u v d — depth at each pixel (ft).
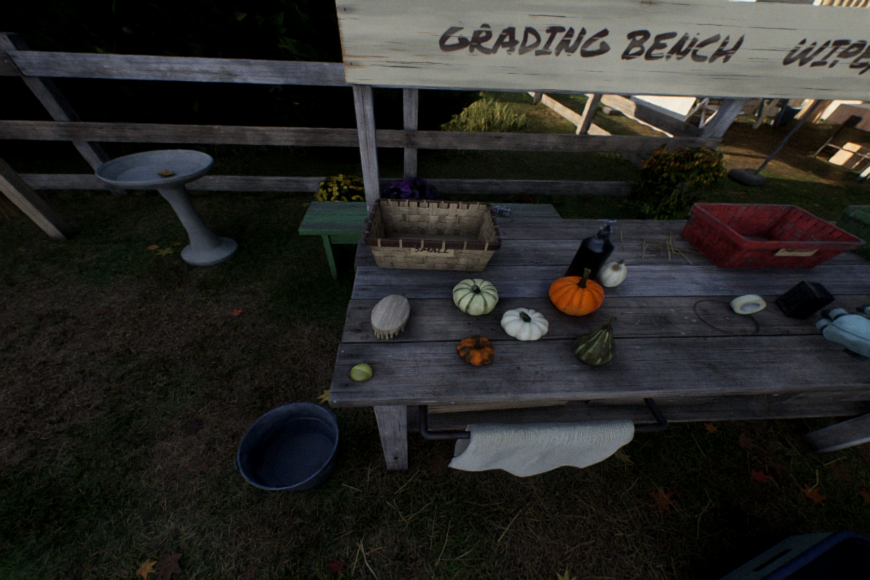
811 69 2.398
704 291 2.705
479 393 1.901
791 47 2.285
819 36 2.244
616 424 2.047
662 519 3.575
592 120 17.478
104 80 9.115
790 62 2.355
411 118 7.751
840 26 2.206
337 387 1.896
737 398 3.876
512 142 8.238
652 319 2.428
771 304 2.610
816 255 2.843
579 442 2.031
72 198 8.535
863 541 2.837
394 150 11.682
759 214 3.256
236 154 11.382
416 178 7.599
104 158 8.260
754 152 14.166
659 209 7.522
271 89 9.538
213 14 7.957
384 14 2.043
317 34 8.193
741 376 2.063
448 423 3.507
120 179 5.406
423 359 2.071
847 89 2.516
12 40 6.344
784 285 2.810
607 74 2.358
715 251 2.990
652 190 7.821
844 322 1.890
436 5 2.022
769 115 18.946
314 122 9.976
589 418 3.612
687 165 6.926
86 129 7.517
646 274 2.857
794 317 2.477
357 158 11.281
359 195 7.635
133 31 8.453
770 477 3.943
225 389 4.563
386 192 7.659
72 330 5.261
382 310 2.201
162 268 6.566
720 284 2.786
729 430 4.390
